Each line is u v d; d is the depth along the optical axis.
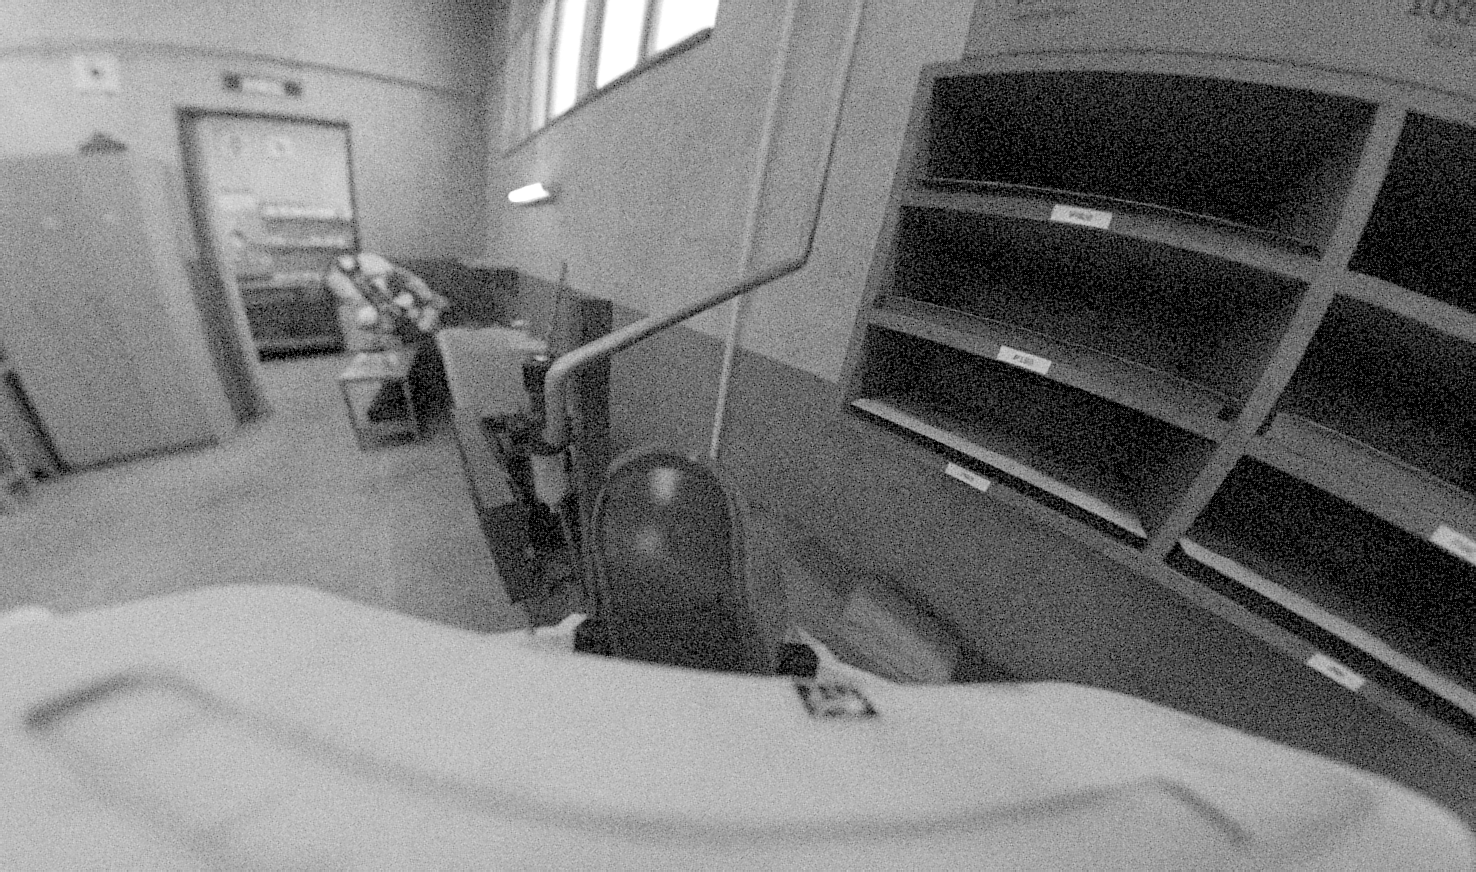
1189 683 0.355
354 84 1.555
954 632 0.600
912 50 0.430
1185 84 0.149
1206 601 0.197
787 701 0.059
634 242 1.049
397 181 2.007
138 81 0.785
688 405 1.021
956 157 0.332
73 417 0.945
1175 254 0.189
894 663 0.515
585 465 0.504
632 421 1.290
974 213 0.264
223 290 1.586
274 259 2.732
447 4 1.635
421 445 2.157
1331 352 0.203
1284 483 0.268
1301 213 0.152
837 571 0.705
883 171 0.516
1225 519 0.286
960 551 0.568
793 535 0.837
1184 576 0.208
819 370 0.691
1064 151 0.290
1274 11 0.098
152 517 1.051
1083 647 0.452
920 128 0.269
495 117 2.007
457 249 2.496
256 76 1.182
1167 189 0.273
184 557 0.982
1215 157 0.197
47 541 0.703
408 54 1.662
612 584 0.104
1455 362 0.097
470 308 2.764
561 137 1.296
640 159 0.945
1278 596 0.168
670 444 0.104
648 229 0.985
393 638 0.050
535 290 1.838
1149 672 0.391
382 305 2.085
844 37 0.417
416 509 1.652
